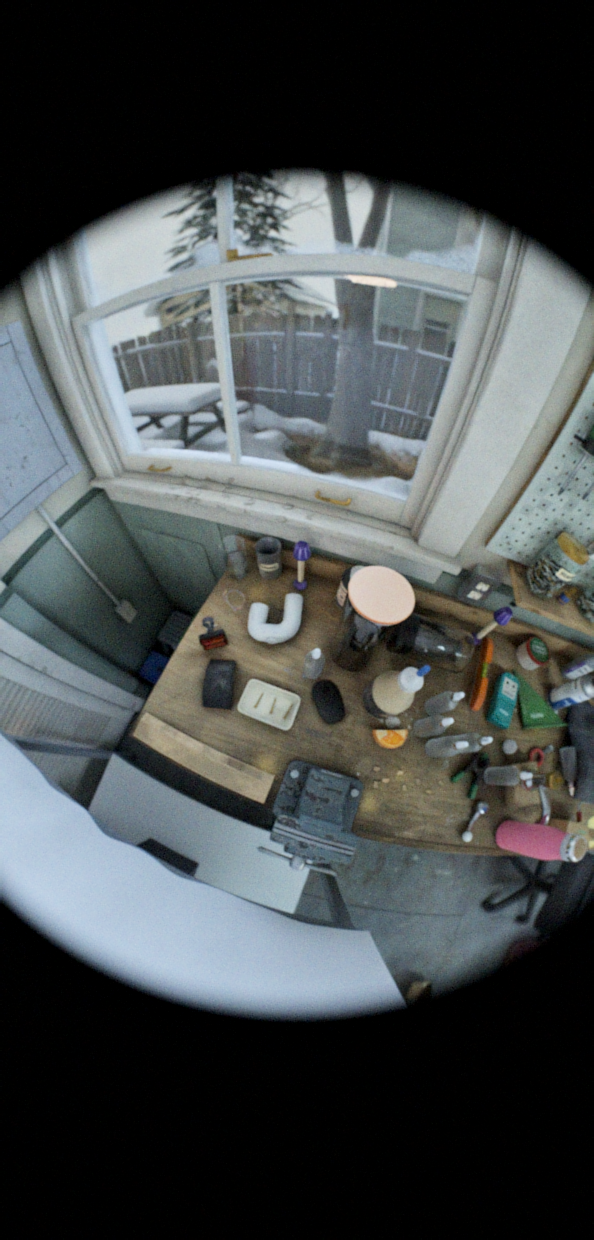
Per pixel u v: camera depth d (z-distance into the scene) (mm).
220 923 232
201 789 1111
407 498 548
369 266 214
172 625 1422
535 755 472
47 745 617
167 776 1130
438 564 552
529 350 198
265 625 642
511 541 451
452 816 416
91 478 763
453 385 324
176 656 627
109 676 1057
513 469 361
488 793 436
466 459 375
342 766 495
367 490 578
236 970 138
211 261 265
